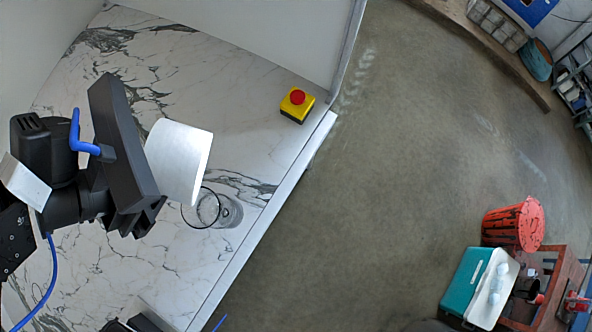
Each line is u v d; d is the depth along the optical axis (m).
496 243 1.257
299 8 0.438
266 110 0.668
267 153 0.642
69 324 0.516
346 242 1.427
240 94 0.679
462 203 1.465
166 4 0.656
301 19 0.467
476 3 1.520
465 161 1.528
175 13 0.692
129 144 0.161
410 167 1.520
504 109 1.630
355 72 1.669
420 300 1.334
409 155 1.537
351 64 1.684
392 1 1.861
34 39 0.547
